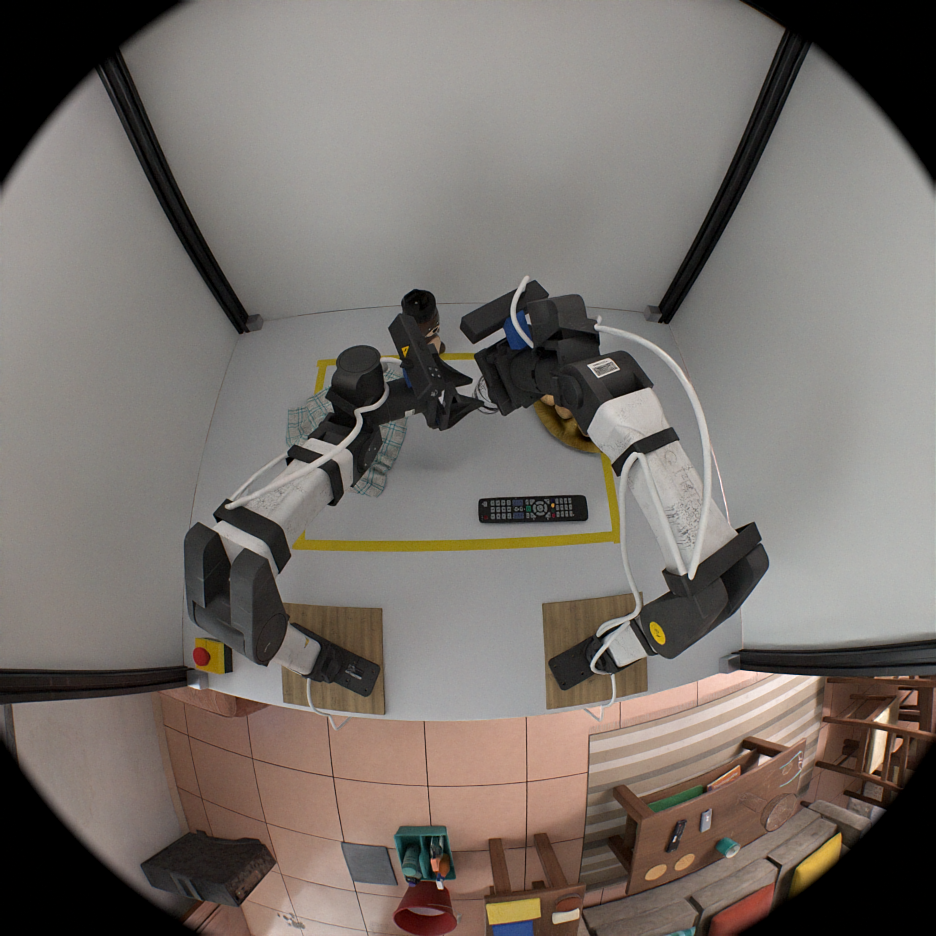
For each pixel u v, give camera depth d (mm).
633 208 633
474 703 586
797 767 718
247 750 1145
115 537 446
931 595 161
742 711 1216
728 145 411
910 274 168
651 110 394
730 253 604
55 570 280
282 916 626
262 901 662
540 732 1262
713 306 717
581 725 1269
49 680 183
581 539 707
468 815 1092
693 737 1194
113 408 451
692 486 272
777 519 555
